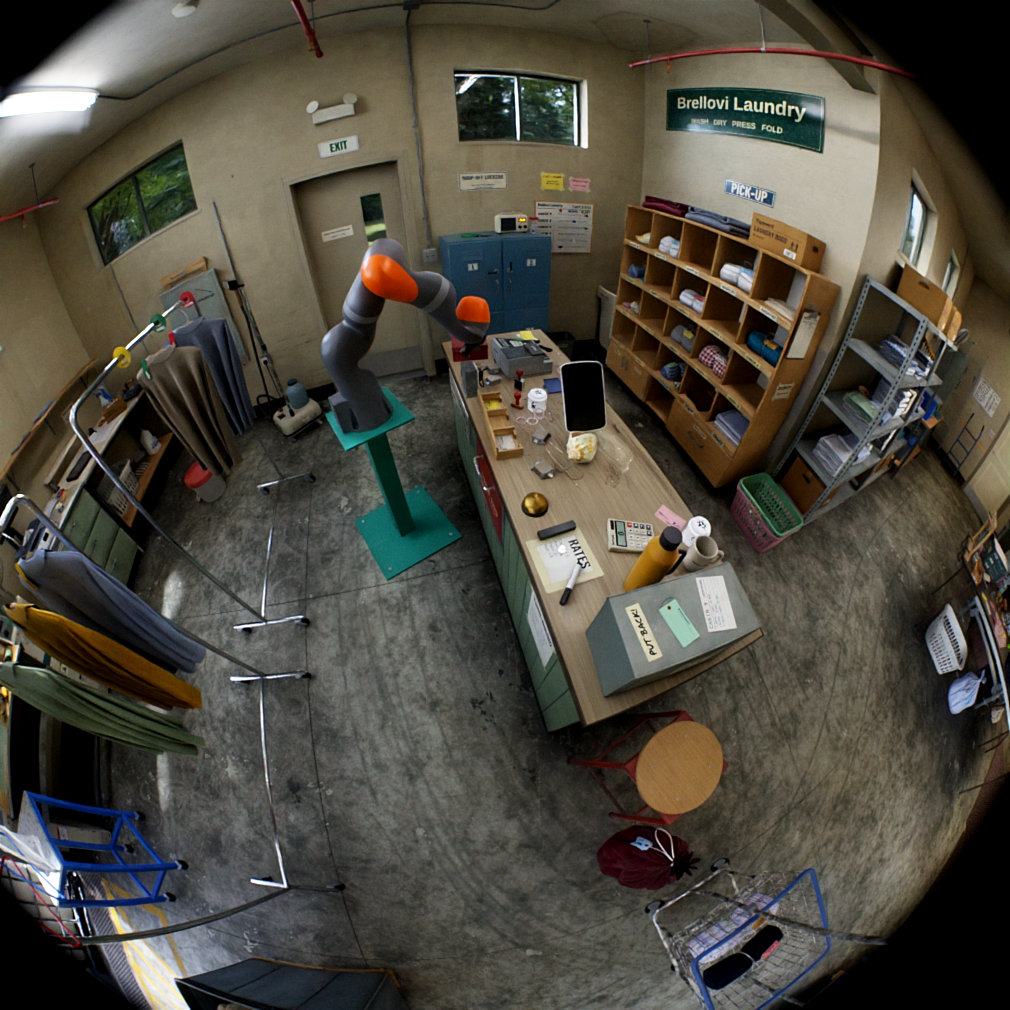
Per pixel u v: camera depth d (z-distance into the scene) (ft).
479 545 6.922
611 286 9.705
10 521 3.014
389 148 5.709
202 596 6.302
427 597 6.263
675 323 7.331
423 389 10.611
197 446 4.806
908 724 2.429
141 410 8.495
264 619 5.523
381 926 2.437
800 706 3.939
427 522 7.302
